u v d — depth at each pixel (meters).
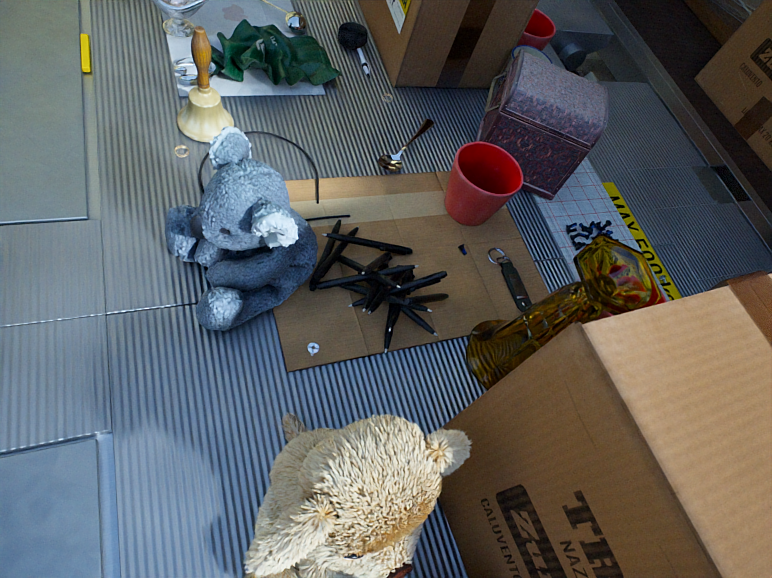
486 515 0.509
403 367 0.680
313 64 0.911
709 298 0.388
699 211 1.026
